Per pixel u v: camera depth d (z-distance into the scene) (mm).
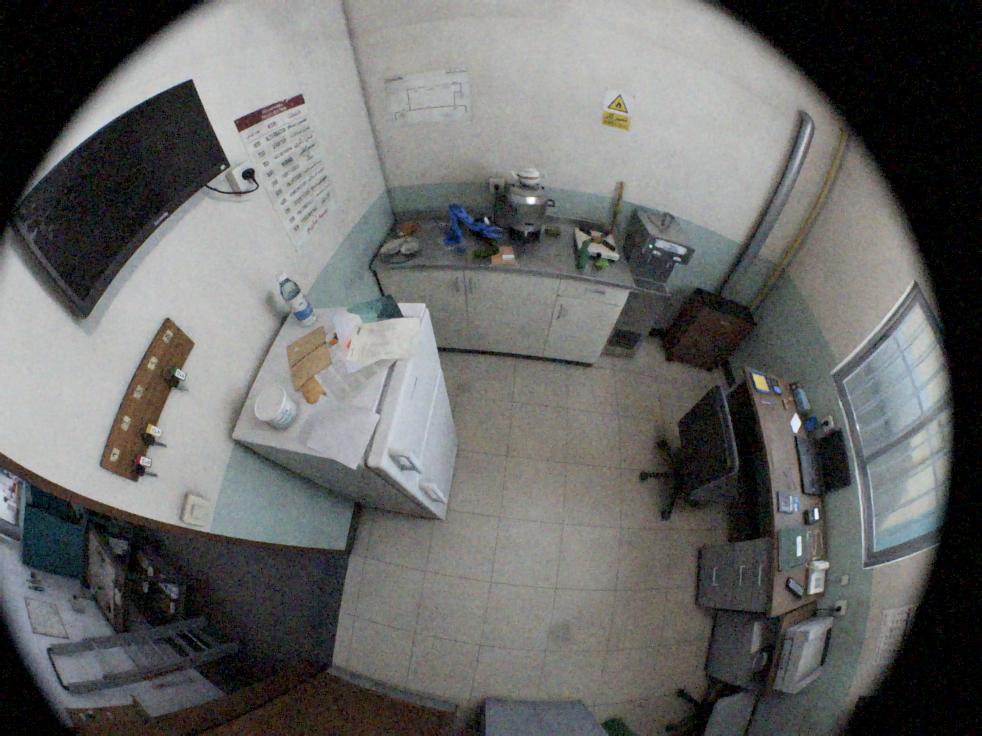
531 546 1659
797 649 471
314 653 1438
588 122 887
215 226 525
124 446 382
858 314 458
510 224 1407
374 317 869
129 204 204
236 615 1531
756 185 716
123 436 379
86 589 708
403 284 1642
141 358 417
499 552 1662
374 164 1240
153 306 418
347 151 974
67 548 702
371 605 1575
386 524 1781
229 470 769
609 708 1148
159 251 380
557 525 1694
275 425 705
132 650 692
